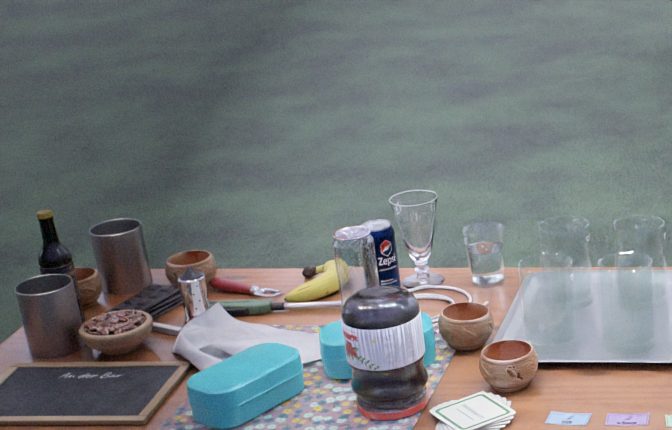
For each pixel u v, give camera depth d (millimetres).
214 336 2449
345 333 2108
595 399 2175
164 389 2269
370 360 2099
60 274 2456
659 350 2314
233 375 2168
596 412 2137
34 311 2390
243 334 2460
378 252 2545
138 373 2334
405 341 2101
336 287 2592
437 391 2229
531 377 2211
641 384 2211
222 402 2126
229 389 2128
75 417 2199
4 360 2426
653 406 2144
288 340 2406
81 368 2364
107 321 2428
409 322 2098
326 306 2535
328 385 2264
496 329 2425
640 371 2251
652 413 2124
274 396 2192
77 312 2440
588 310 2472
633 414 2124
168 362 2359
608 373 2251
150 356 2407
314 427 2136
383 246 2544
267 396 2180
